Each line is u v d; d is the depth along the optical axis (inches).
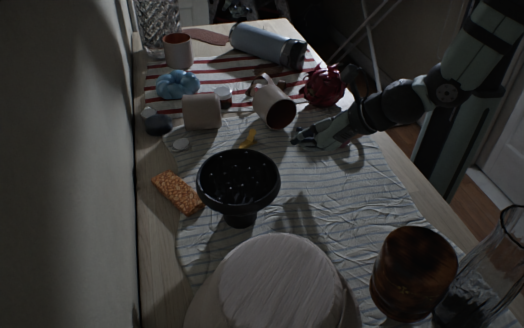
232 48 45.45
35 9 11.18
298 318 15.33
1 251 6.90
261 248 17.94
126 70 35.70
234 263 17.26
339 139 25.53
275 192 21.76
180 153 30.06
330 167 29.15
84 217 13.24
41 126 10.39
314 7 118.10
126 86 33.48
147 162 29.25
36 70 10.59
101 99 20.39
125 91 32.10
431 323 19.65
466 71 18.74
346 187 27.49
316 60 43.40
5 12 8.95
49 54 12.07
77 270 11.32
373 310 20.27
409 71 91.97
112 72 26.23
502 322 19.59
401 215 25.51
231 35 43.21
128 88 34.82
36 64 10.66
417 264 16.69
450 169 46.23
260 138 31.83
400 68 95.36
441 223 25.08
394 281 16.86
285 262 17.33
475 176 77.07
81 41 17.41
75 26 16.52
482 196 72.91
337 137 25.34
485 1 17.01
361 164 29.48
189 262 22.36
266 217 25.15
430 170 49.30
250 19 94.38
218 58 43.19
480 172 78.05
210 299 16.41
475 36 17.72
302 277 16.75
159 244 23.38
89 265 12.72
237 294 16.08
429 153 49.21
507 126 69.52
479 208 70.45
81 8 18.36
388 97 21.88
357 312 19.70
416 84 20.98
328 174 28.53
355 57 115.65
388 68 100.59
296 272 16.93
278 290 16.27
